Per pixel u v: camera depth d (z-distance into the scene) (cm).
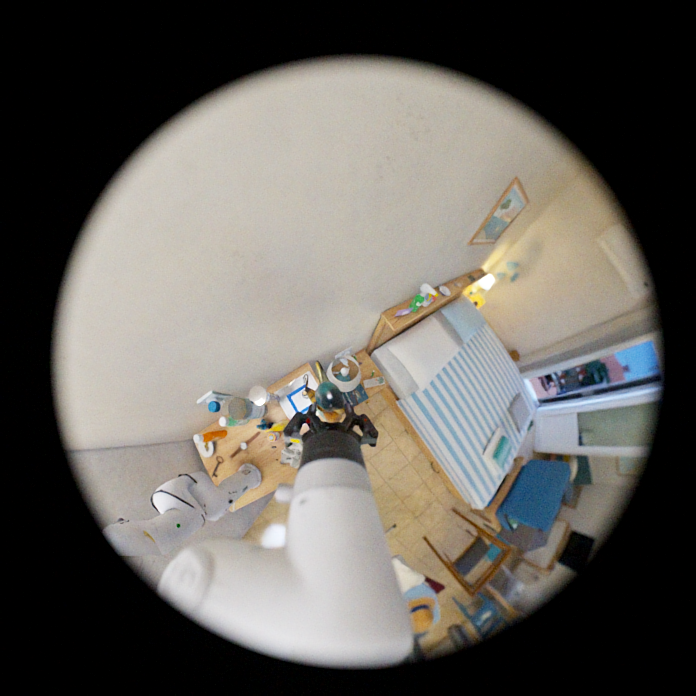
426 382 106.1
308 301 38.3
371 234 29.3
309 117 5.5
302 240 22.1
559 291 97.8
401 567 37.5
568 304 93.3
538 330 145.8
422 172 17.6
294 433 18.6
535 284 122.9
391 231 31.1
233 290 21.4
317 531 5.7
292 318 40.0
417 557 96.0
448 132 9.5
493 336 148.5
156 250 7.8
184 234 9.3
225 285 19.5
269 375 59.1
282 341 46.0
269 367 53.8
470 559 65.0
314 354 71.6
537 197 37.2
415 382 114.6
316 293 37.5
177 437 40.6
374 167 14.7
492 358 136.6
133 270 6.7
